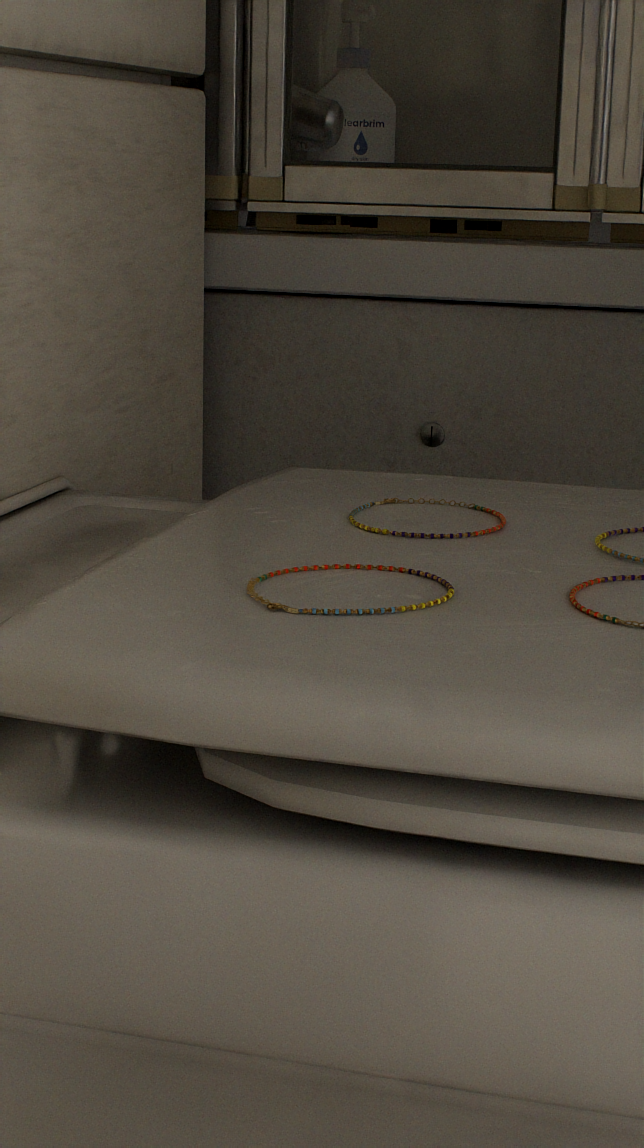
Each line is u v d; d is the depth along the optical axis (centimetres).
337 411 105.4
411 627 52.5
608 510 70.6
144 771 53.8
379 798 47.2
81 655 49.6
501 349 101.8
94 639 50.7
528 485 76.0
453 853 48.1
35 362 81.6
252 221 146.7
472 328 102.0
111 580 57.5
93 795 51.7
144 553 61.5
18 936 49.5
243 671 48.3
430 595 56.1
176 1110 55.7
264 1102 53.9
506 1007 45.9
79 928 48.9
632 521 68.4
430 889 46.5
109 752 55.4
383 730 46.0
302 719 46.6
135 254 92.4
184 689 47.7
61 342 84.2
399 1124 52.8
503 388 102.3
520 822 46.1
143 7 90.5
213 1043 49.2
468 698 46.5
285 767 48.7
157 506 82.1
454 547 63.1
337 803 47.7
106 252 88.6
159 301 96.5
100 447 90.1
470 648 50.5
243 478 108.0
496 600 55.7
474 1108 50.1
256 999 47.9
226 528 65.6
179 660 49.1
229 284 104.3
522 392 102.1
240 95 103.1
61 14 80.9
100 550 73.5
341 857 47.7
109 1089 56.0
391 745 46.0
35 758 54.7
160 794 52.0
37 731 57.2
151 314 95.5
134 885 48.4
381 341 103.7
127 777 53.3
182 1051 51.8
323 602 55.0
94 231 86.9
